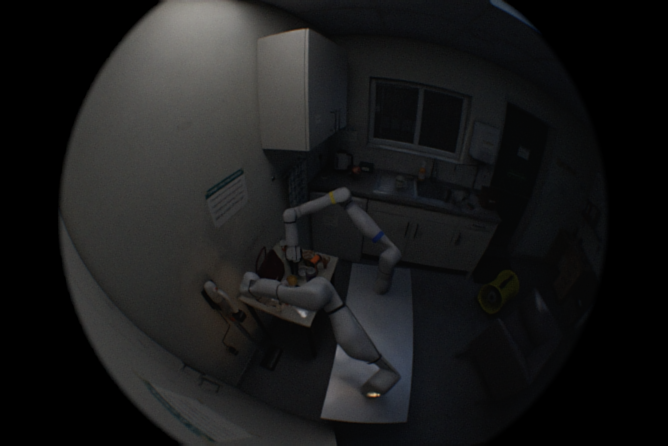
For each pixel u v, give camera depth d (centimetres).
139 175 45.9
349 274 225.3
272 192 140.9
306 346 155.5
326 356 148.1
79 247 20.4
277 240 160.5
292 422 56.6
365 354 55.3
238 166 101.0
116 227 38.1
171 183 61.8
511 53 69.1
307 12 89.9
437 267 219.3
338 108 143.4
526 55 54.5
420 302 191.0
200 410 17.7
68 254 10.7
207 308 88.7
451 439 58.9
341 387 73.6
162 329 56.4
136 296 45.5
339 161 214.8
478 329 152.0
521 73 98.6
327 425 84.3
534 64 58.3
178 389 20.8
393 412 59.3
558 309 126.2
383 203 189.7
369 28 126.9
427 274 221.2
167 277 63.3
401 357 85.5
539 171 166.8
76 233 19.3
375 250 223.6
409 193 188.5
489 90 138.6
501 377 69.9
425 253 205.8
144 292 50.0
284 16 86.6
